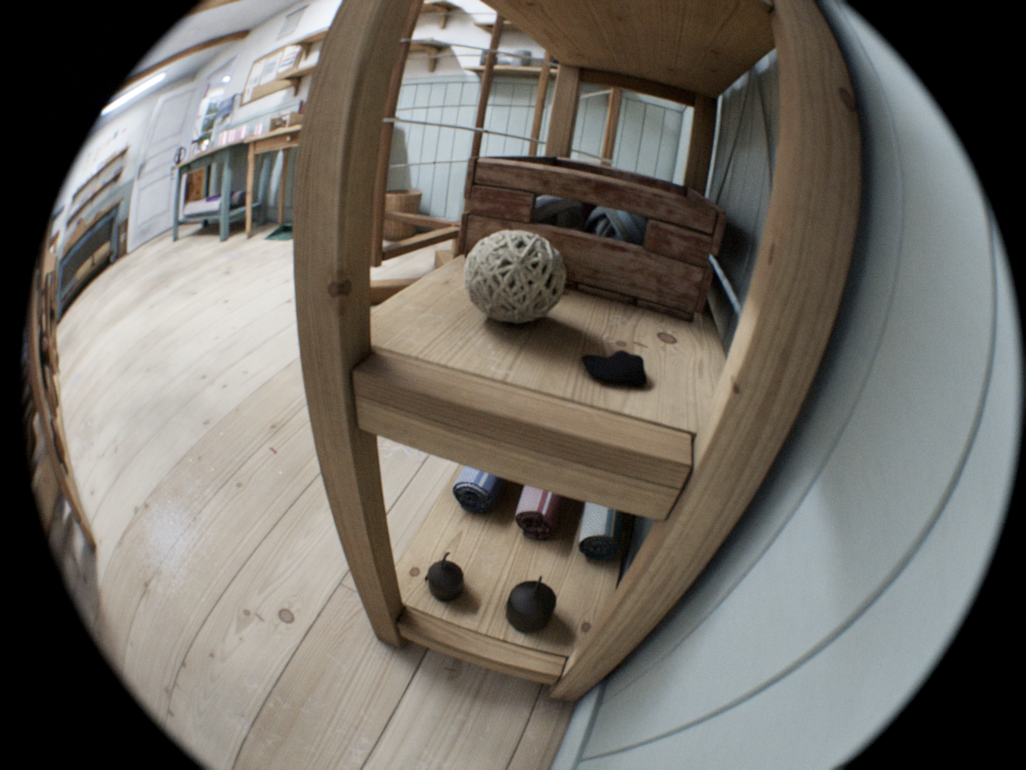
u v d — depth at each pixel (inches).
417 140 80.46
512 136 39.11
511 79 68.45
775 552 7.10
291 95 78.31
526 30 15.11
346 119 6.86
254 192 97.10
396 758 12.75
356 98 6.63
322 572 23.01
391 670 18.34
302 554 23.72
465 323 13.10
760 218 13.48
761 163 13.31
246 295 55.95
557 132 26.84
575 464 9.74
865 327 5.48
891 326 4.46
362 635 19.93
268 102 80.13
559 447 9.53
